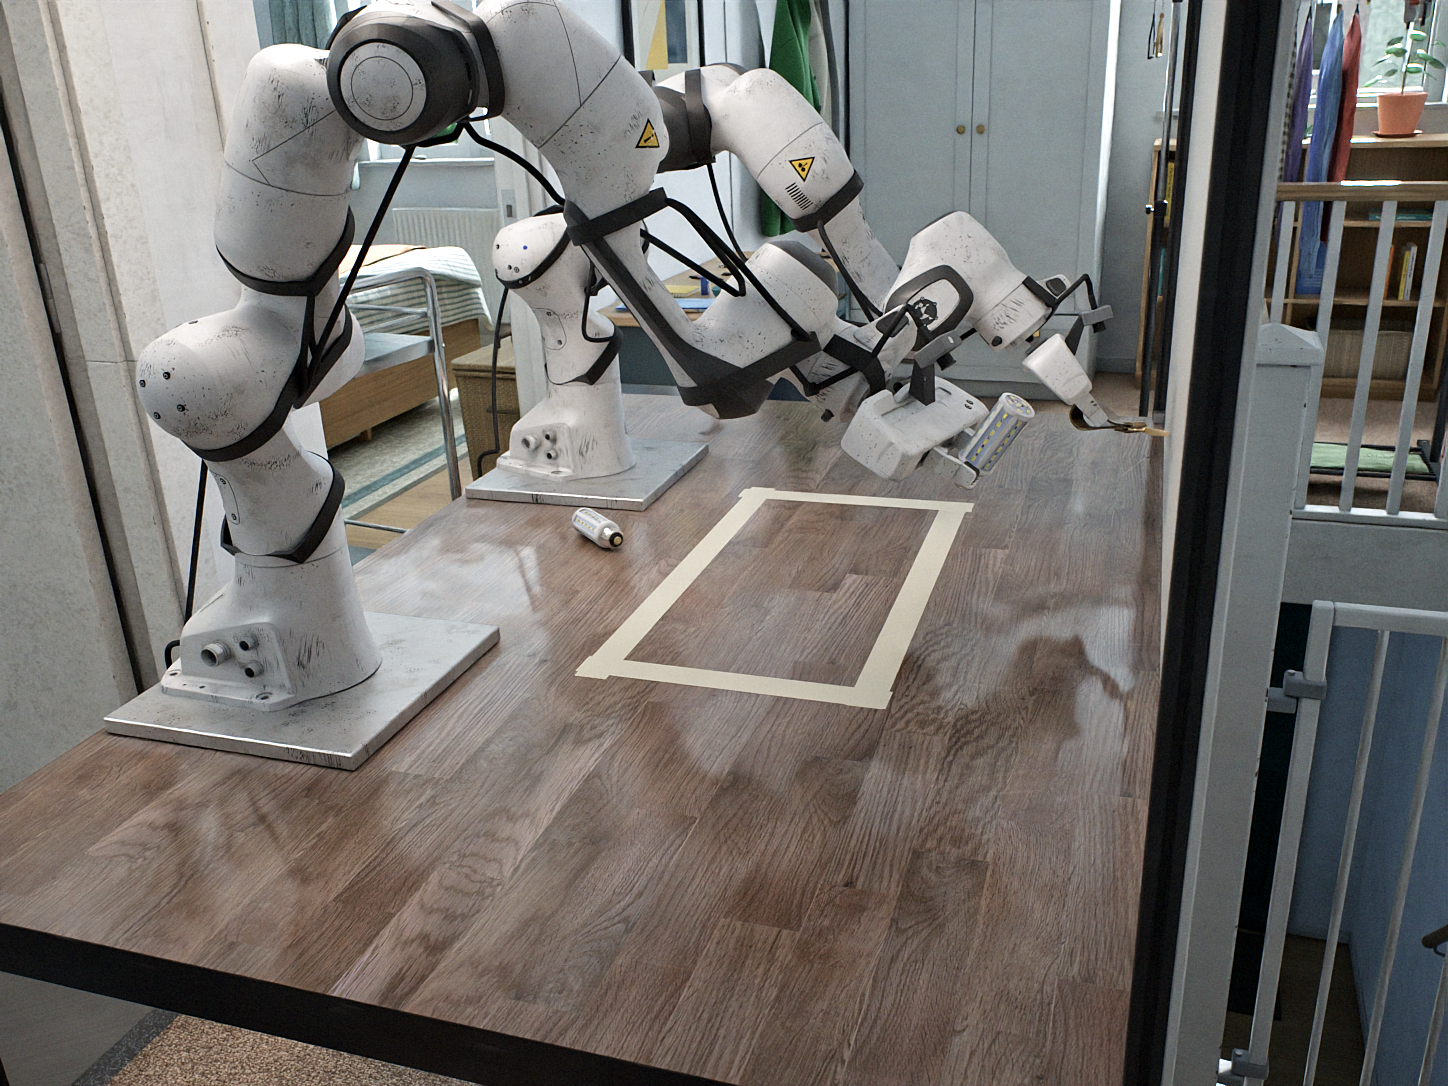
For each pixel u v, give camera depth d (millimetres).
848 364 1215
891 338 1235
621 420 1933
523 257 1757
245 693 1270
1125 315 5325
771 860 1016
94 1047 1871
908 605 1470
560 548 1689
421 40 989
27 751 1918
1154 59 4942
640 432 2199
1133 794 1084
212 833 1085
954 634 1393
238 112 1069
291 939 948
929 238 1527
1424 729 4859
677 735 1210
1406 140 4479
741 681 1308
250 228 1097
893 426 1174
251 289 1200
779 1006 860
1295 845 1431
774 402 2351
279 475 1198
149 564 1760
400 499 4201
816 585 1537
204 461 1201
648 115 1081
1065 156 4655
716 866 1012
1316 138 3736
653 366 2901
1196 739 615
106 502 1763
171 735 1231
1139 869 986
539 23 1035
